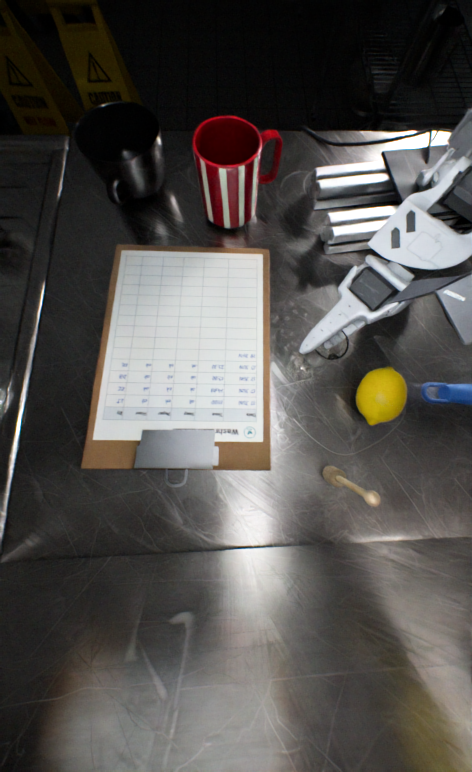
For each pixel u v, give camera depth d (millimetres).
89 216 398
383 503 310
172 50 1828
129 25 1881
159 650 162
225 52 1838
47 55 1782
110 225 395
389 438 329
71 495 303
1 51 1148
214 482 311
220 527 299
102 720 125
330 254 393
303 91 1763
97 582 237
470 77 988
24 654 163
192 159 431
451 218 336
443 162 181
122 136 388
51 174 416
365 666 147
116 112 362
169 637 172
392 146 450
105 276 374
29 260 393
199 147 324
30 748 115
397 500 311
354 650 157
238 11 1954
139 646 166
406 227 197
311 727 118
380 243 207
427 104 1318
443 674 140
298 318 366
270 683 139
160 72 1771
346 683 138
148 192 385
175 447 308
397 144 452
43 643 171
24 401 331
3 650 167
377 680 139
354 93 1335
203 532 297
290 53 1854
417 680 138
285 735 116
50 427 321
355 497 311
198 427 322
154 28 1880
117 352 342
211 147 341
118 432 318
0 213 412
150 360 341
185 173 424
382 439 328
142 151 405
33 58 1232
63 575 251
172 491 307
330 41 1350
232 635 172
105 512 300
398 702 127
